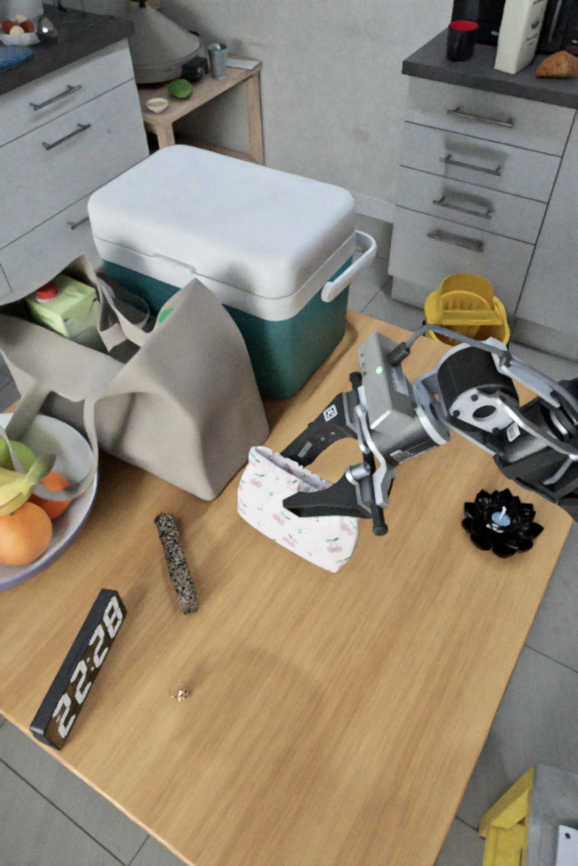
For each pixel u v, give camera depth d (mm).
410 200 2191
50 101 2007
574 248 1991
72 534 734
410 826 610
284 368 931
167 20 2569
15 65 1891
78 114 2167
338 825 612
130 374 702
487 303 2168
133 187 928
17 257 2184
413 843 601
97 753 660
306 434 613
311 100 2793
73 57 2020
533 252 2086
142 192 918
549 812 985
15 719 684
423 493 864
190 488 846
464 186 2053
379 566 793
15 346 830
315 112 2820
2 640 742
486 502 832
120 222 887
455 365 513
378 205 2941
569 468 550
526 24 1678
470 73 1786
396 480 879
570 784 1010
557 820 978
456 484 872
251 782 638
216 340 774
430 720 672
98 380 796
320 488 607
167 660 722
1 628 752
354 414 566
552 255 2045
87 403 775
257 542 820
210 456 820
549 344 2342
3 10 2135
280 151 3055
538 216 1986
